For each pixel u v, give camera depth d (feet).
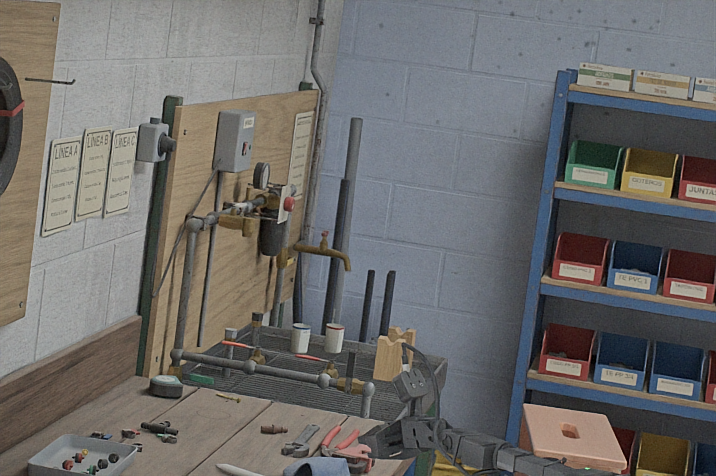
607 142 17.686
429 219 18.175
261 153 14.985
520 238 17.962
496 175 17.980
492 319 18.091
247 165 13.768
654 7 17.492
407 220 18.232
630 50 17.575
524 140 17.895
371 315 18.392
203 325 13.785
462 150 18.049
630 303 16.531
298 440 11.081
